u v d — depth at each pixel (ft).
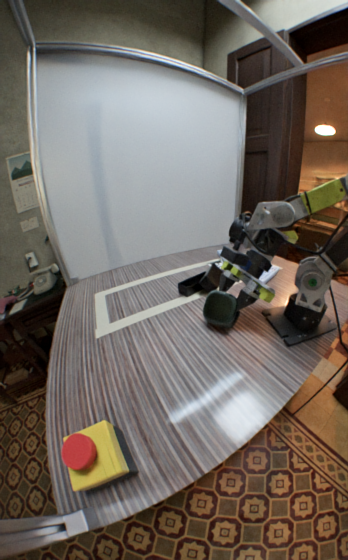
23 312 1.755
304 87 1.501
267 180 2.740
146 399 0.740
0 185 1.307
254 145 2.466
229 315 1.106
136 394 0.755
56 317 2.307
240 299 1.108
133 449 0.524
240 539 1.083
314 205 0.745
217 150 2.100
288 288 1.772
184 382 0.843
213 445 0.580
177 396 0.772
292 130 2.054
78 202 1.422
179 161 1.906
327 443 2.317
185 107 1.394
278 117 1.836
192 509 1.506
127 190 1.740
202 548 0.956
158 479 0.436
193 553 0.876
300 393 3.363
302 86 1.472
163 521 1.274
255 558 0.794
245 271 1.119
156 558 0.729
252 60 1.197
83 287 1.718
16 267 2.424
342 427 2.526
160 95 1.119
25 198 1.901
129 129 1.253
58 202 1.251
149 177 1.812
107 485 0.352
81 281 1.863
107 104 0.885
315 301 1.111
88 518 0.211
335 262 0.846
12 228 1.983
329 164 8.791
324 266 0.883
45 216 1.177
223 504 1.599
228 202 2.826
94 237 1.788
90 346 0.988
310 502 1.453
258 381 0.858
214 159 2.176
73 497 0.273
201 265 2.247
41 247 2.743
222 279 1.298
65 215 1.391
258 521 1.322
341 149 7.405
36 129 0.570
